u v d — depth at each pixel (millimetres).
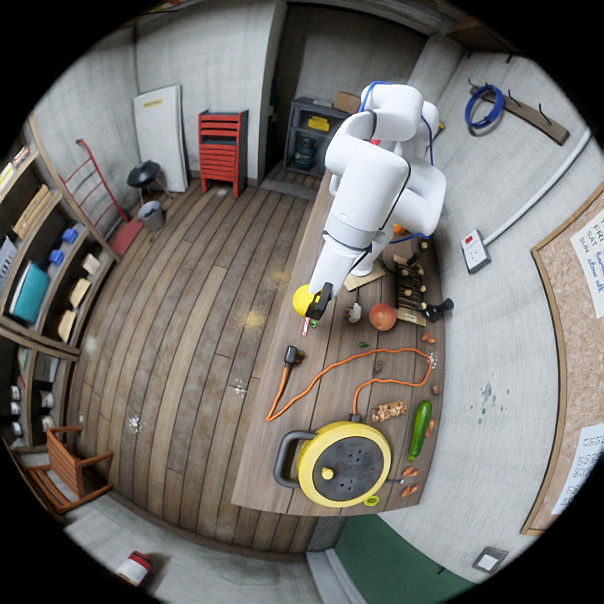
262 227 1737
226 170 1556
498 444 250
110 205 1165
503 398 305
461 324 560
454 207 684
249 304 1436
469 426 375
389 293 645
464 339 528
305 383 489
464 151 578
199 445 985
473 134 487
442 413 505
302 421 448
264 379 475
